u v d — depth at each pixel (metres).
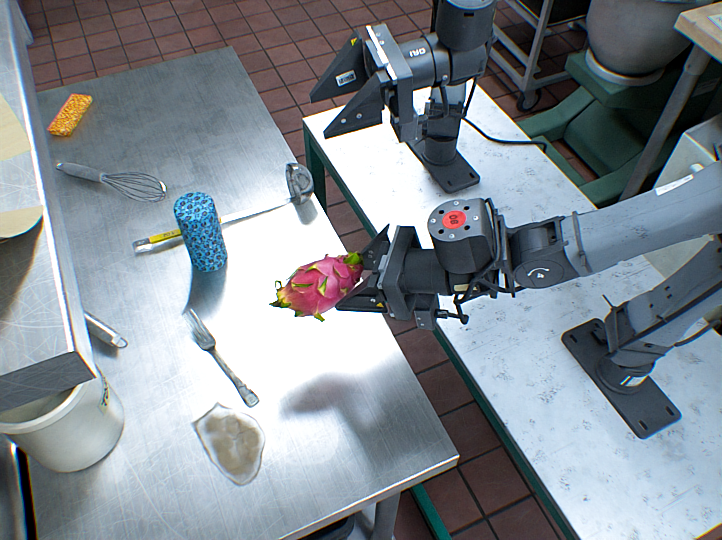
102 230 1.099
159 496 0.821
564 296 1.004
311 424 0.883
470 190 1.146
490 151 1.210
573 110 2.444
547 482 0.822
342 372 0.933
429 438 0.872
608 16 1.846
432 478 1.718
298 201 1.141
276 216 1.122
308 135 1.269
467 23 0.642
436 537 1.511
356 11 3.139
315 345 0.961
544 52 2.939
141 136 1.250
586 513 0.798
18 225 0.382
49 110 1.296
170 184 1.169
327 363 0.942
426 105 1.080
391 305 0.753
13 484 0.826
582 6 2.419
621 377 0.864
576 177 2.293
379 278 0.734
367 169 1.177
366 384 0.922
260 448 0.861
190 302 1.008
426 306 0.798
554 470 0.832
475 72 0.722
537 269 0.693
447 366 1.925
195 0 3.190
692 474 0.830
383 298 0.760
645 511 0.801
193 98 1.324
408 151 1.208
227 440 0.867
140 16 3.097
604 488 0.818
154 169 1.193
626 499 0.810
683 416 0.880
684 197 0.608
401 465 0.848
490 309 0.987
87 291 1.019
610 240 0.641
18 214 0.398
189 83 1.355
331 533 1.199
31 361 0.337
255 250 1.074
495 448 1.771
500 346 0.947
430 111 1.061
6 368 0.334
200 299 1.011
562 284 1.018
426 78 0.704
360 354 0.952
